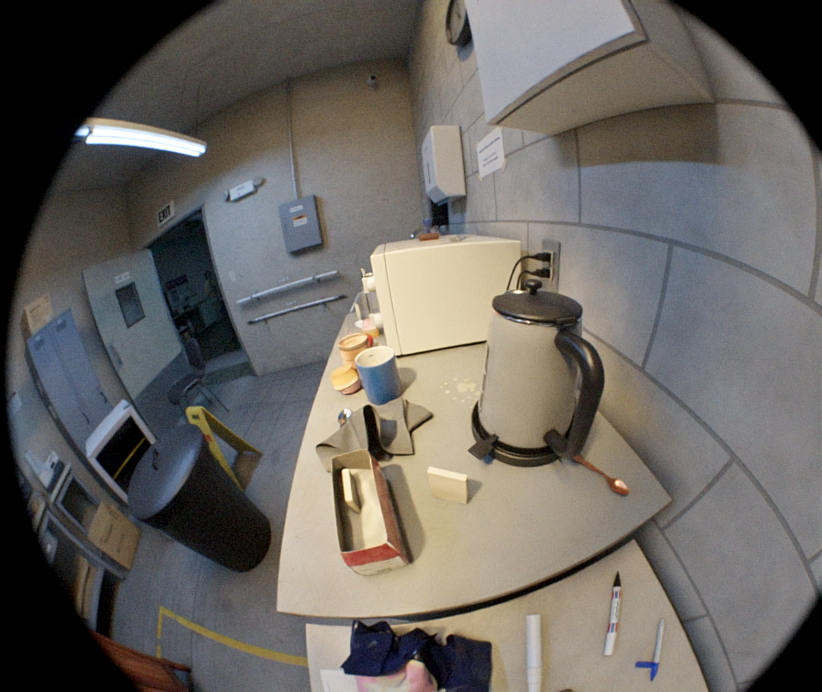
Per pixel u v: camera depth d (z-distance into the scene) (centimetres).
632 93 10.2
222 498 71.9
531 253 57.0
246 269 188.5
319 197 174.1
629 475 29.3
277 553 91.0
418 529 27.9
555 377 27.8
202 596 54.6
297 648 50.4
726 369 16.6
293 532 26.7
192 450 63.5
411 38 71.3
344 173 167.4
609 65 7.1
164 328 173.7
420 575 22.7
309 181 162.7
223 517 68.8
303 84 97.7
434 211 120.7
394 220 203.3
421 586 21.6
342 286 226.3
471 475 34.3
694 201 14.3
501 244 52.8
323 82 103.0
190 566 66.7
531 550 23.9
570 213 38.3
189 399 212.6
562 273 47.3
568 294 47.2
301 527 27.5
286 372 250.2
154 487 44.4
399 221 204.8
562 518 26.6
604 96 13.4
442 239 69.3
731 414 16.0
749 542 9.0
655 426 29.7
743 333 13.5
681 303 22.0
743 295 12.4
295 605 17.9
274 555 89.6
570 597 25.8
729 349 15.8
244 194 144.1
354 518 25.9
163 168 82.6
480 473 34.5
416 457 38.0
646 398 31.4
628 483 28.2
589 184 30.4
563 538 24.3
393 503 31.3
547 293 30.4
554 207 42.2
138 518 32.7
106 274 69.5
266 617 59.5
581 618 22.1
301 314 230.2
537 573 21.3
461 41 32.0
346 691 13.9
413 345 62.6
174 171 93.8
